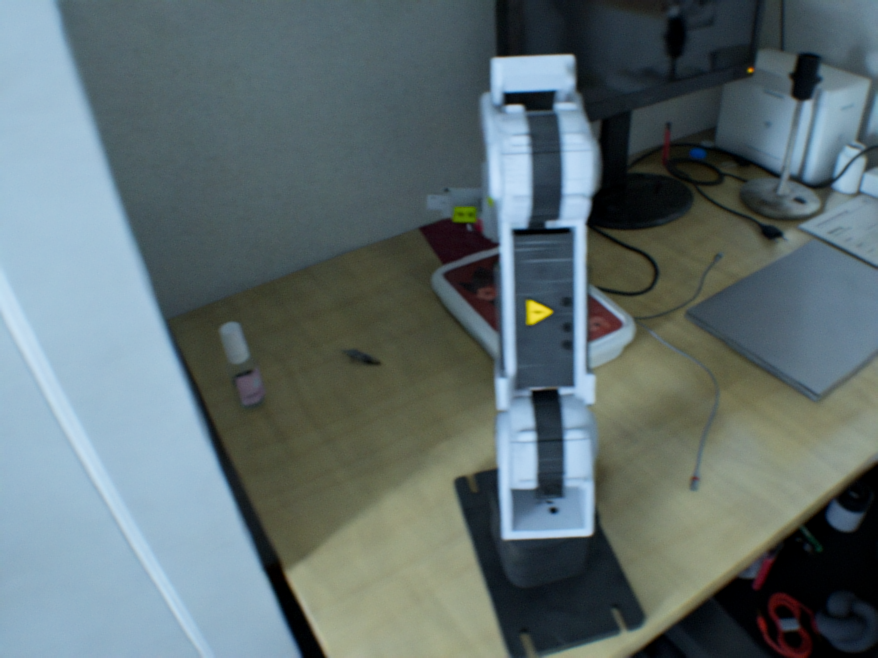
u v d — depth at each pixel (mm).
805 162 1213
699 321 917
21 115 344
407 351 922
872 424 763
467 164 1188
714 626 681
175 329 994
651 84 1075
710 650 661
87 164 377
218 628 645
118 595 565
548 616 600
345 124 1028
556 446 547
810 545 934
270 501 736
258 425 828
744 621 874
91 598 550
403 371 891
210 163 947
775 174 1259
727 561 642
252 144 966
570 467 551
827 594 891
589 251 1090
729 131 1339
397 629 611
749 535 662
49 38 332
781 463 730
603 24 963
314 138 1013
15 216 368
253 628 674
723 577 638
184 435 510
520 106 510
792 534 973
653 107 1358
